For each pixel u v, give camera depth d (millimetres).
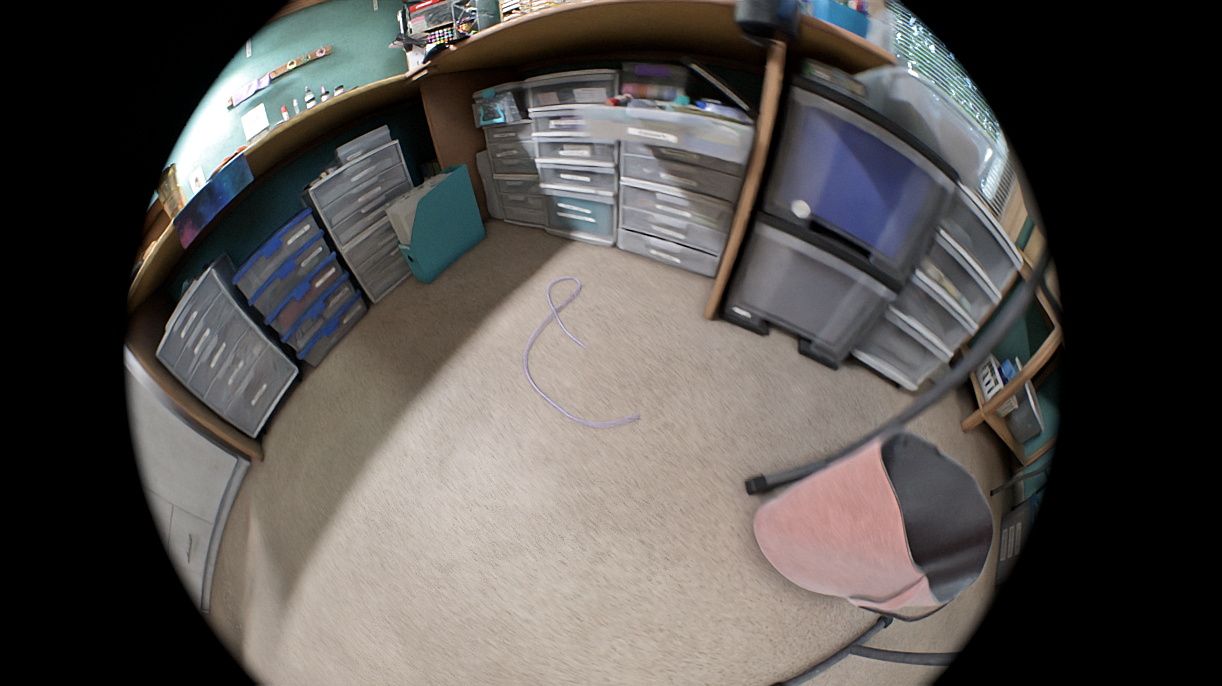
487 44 356
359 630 235
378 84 353
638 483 478
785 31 108
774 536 325
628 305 760
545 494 470
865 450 189
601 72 460
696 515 434
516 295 803
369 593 302
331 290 631
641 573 377
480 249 992
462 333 718
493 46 385
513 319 741
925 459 169
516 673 251
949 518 123
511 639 297
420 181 1169
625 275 844
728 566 367
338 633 206
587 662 273
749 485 437
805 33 123
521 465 504
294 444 486
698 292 792
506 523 434
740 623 292
